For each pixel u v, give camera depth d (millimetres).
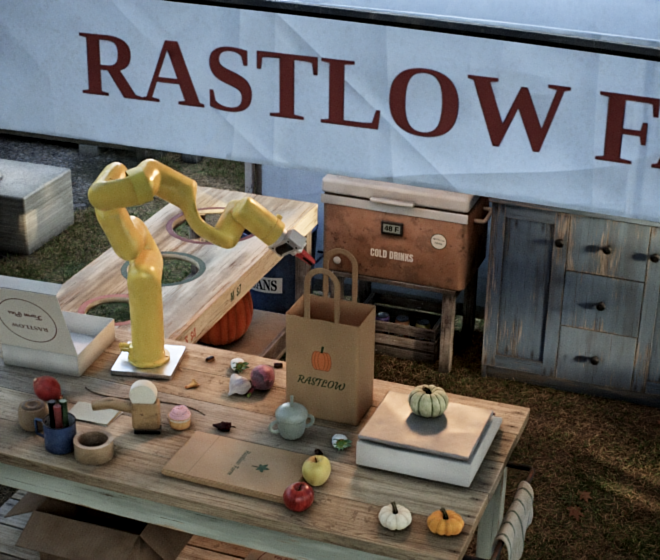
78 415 3563
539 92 1482
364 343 3492
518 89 1489
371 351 3568
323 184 5237
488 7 1504
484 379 5334
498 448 3452
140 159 7639
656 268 4884
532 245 5038
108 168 3582
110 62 1666
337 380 3511
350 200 5222
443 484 3295
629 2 1477
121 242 3646
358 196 5205
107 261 4606
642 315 4978
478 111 1517
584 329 5089
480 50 1487
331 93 1573
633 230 4859
